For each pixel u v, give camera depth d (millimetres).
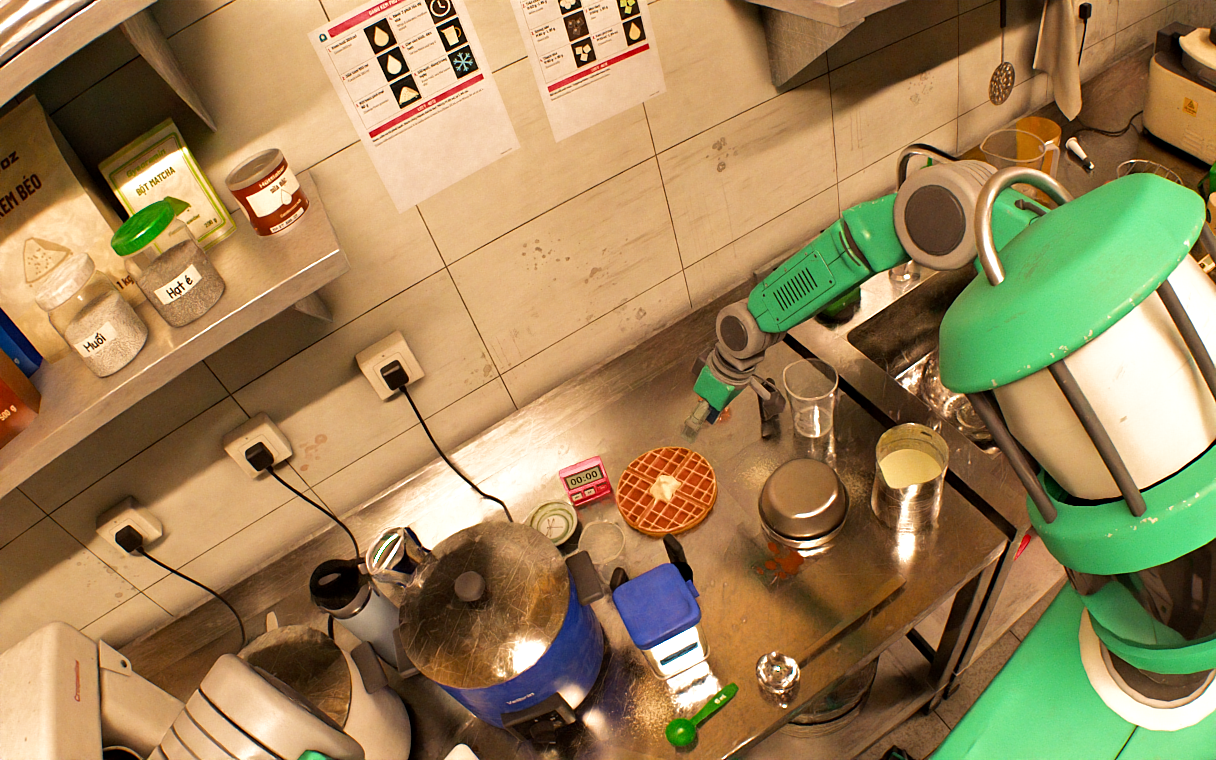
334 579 982
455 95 966
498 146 1042
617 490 1253
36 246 697
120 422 983
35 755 699
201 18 749
